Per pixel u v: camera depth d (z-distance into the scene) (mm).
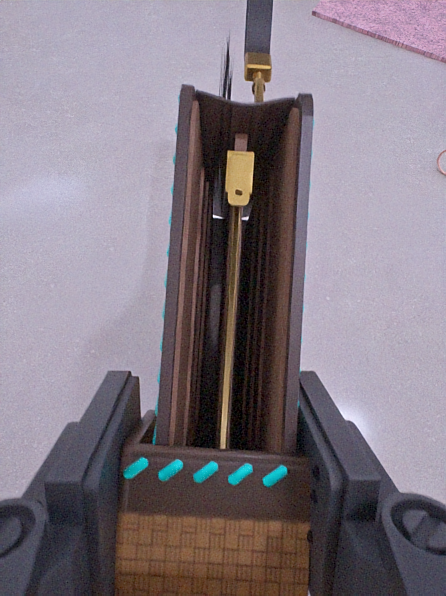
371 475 58
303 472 72
